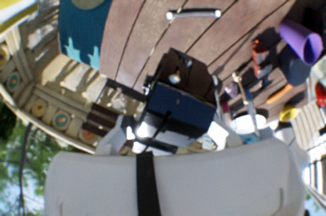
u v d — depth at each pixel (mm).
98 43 610
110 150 75
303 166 197
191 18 183
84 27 494
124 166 59
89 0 329
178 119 64
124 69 333
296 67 132
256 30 157
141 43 252
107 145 78
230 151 61
